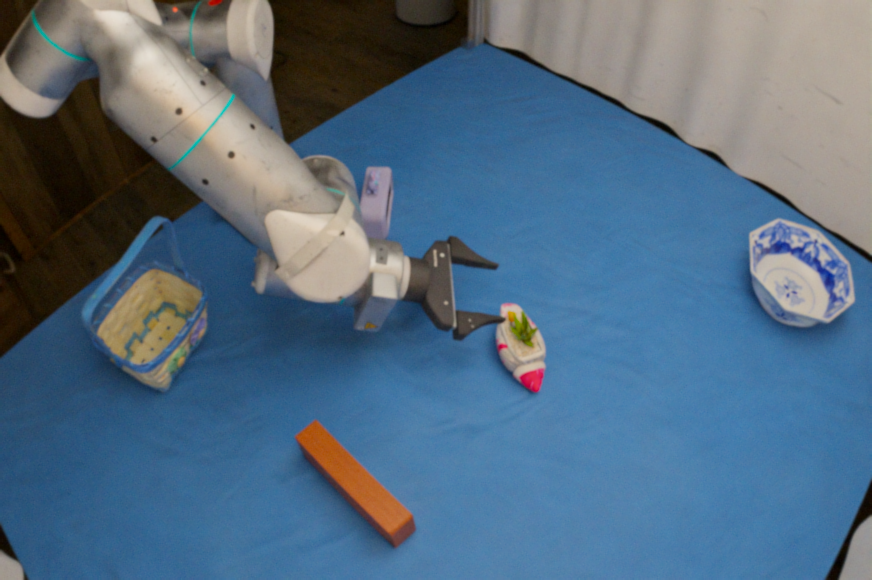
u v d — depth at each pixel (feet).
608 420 2.904
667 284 3.414
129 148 7.868
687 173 4.008
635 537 2.534
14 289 5.868
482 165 4.022
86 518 2.526
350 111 4.413
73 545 2.429
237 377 3.055
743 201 3.852
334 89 9.392
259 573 2.435
